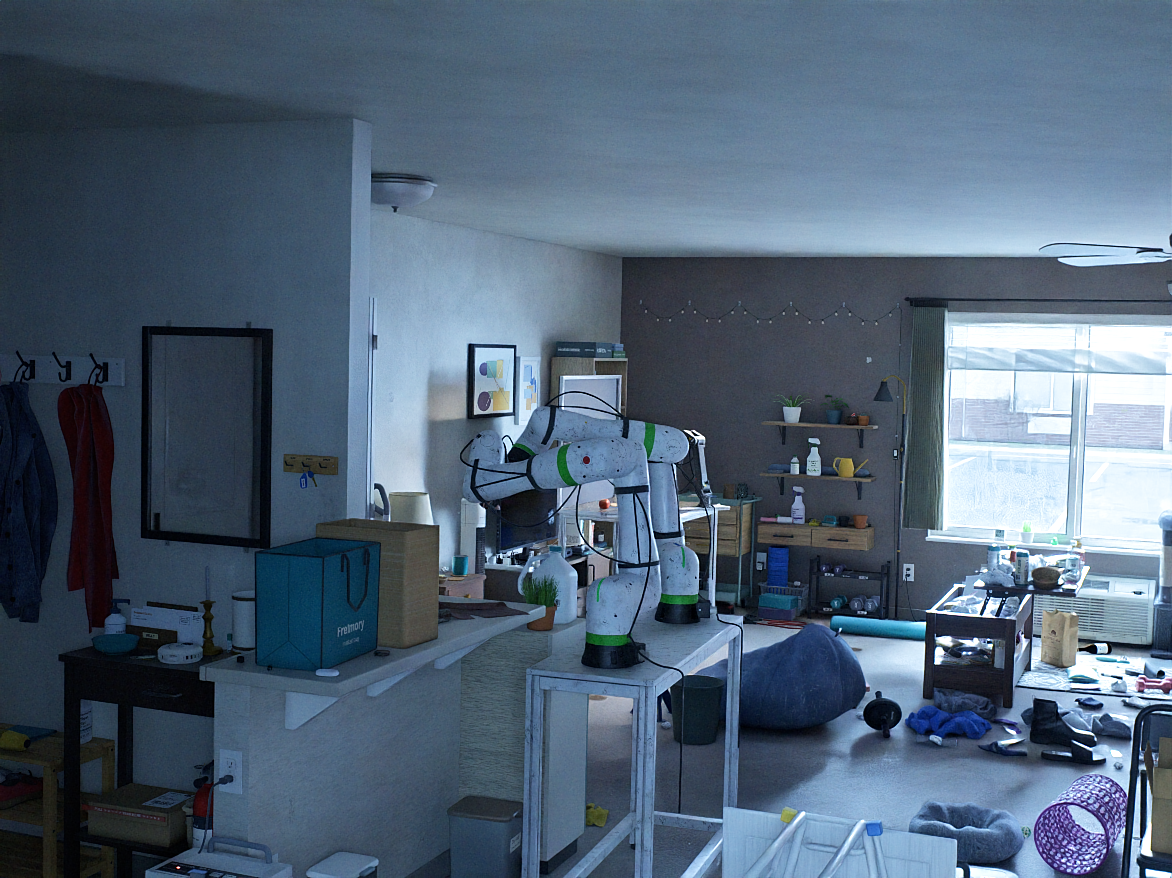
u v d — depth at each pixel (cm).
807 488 1015.2
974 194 599.1
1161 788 396.0
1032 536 961.4
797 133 446.5
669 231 821.8
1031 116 404.6
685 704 663.4
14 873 462.2
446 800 492.6
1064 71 340.7
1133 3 274.8
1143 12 281.6
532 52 334.5
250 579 460.2
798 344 1012.7
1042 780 623.7
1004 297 959.7
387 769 454.2
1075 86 358.9
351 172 439.5
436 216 764.4
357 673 380.8
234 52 343.3
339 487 446.4
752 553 1022.8
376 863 408.8
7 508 472.9
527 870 421.7
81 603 485.8
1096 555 946.1
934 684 765.4
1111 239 800.1
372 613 407.7
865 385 996.7
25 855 478.5
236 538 458.8
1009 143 455.9
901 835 265.1
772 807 577.0
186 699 434.6
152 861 478.4
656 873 500.8
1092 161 491.9
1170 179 534.4
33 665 494.7
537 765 418.7
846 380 1001.4
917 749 668.0
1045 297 950.1
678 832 544.1
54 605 490.1
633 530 437.8
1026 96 374.2
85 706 475.6
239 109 427.6
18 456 475.9
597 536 987.5
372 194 583.3
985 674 755.3
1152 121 407.8
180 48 340.2
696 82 366.4
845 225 756.0
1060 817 543.7
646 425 491.0
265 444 453.0
